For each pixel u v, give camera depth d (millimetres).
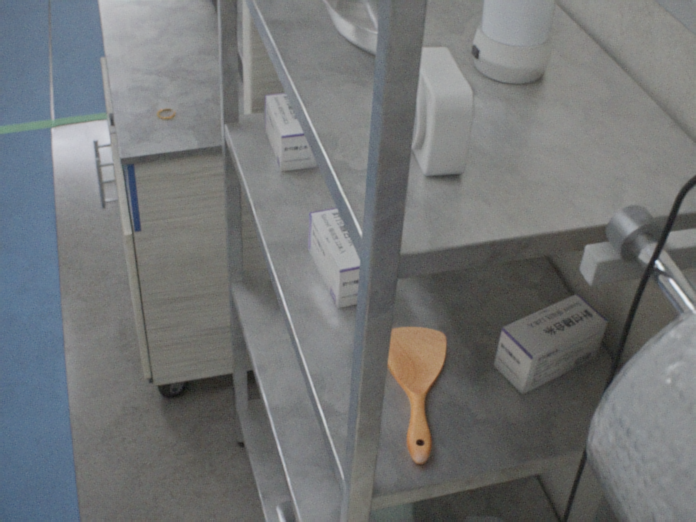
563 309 1225
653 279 757
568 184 927
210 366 2256
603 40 1176
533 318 1210
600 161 963
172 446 2258
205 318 2149
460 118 876
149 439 2270
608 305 1269
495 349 1265
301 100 1024
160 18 2266
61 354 2466
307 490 1526
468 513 1505
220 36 1550
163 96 1977
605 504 1276
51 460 2196
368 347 895
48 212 2932
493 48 1055
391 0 662
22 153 3180
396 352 1237
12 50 3757
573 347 1203
